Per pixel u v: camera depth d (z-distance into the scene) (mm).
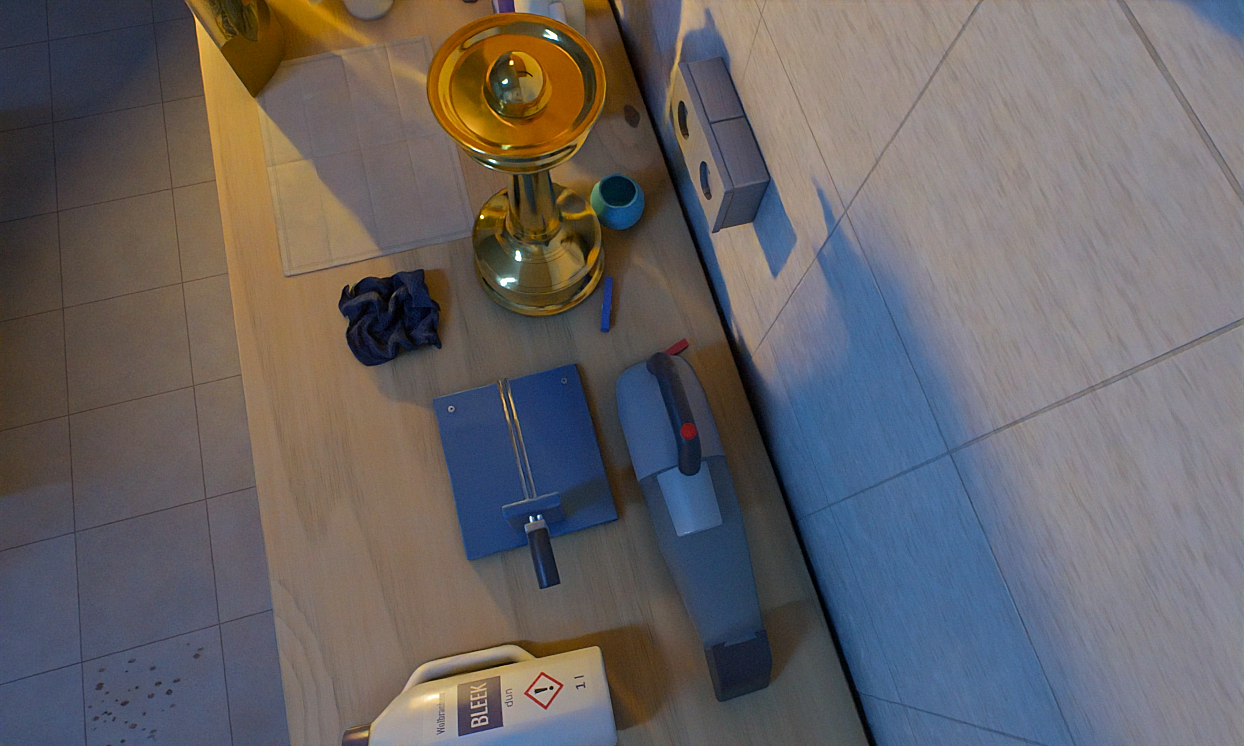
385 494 808
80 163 1938
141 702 1534
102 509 1656
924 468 521
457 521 802
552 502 684
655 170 961
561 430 827
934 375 478
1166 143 279
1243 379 273
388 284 874
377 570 781
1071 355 355
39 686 1534
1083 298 338
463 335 873
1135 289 309
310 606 766
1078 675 410
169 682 1548
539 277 830
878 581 651
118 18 2095
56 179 1919
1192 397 296
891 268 497
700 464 722
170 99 2016
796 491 810
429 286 891
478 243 846
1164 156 281
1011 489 428
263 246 898
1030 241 363
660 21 867
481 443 817
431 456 824
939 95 403
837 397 638
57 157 1940
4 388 1734
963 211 408
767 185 669
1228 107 253
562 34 631
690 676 762
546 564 623
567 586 786
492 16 631
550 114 613
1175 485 314
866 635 712
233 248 895
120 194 1914
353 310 867
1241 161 254
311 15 1014
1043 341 371
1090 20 298
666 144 977
